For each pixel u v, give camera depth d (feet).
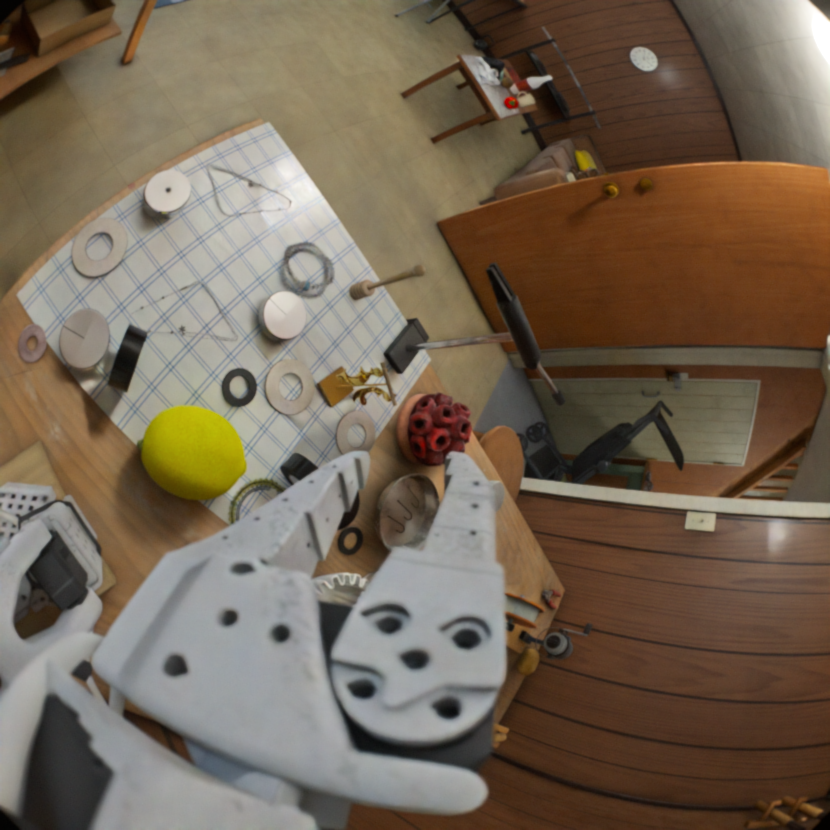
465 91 6.426
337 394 1.317
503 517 2.291
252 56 2.799
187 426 0.764
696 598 2.576
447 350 5.994
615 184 3.622
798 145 1.923
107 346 0.701
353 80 4.118
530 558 2.673
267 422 1.140
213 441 0.801
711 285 3.801
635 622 2.825
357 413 1.402
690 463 7.122
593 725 2.254
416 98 5.209
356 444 1.416
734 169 2.362
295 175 1.125
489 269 1.024
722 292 3.746
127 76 1.678
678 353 5.126
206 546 0.218
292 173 1.114
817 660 1.079
